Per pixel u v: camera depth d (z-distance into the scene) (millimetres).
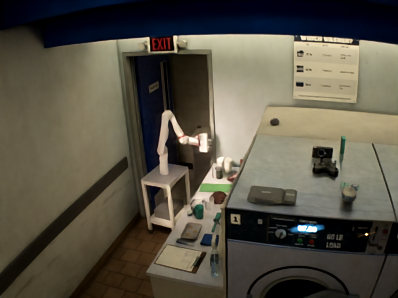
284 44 3014
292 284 2483
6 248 2184
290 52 3027
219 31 2028
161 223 3902
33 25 2292
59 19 2323
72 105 2921
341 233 1594
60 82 2725
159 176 3808
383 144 2318
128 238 3986
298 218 1635
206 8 1991
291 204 1687
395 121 2758
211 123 3557
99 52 3232
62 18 2312
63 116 2814
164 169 3809
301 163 2115
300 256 1723
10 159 2237
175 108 5251
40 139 2553
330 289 1600
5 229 2186
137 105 3909
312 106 3165
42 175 2602
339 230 1591
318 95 3087
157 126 4368
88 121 3182
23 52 2244
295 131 2633
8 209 2225
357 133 2536
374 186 1789
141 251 3759
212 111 3499
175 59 4929
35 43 2355
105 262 3588
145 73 3921
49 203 2699
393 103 2883
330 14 1779
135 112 3877
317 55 2941
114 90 3582
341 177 1916
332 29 1812
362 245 1583
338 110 3078
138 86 3831
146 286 3248
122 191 3915
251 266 1849
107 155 3558
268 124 2805
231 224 1772
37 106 2483
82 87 3036
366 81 2897
